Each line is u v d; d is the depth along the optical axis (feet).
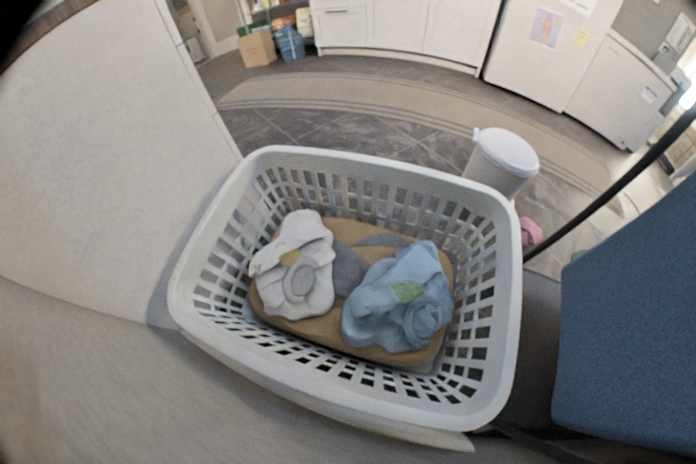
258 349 1.005
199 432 0.486
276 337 1.449
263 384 1.261
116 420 0.269
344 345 1.476
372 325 1.388
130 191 0.767
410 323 1.313
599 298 0.763
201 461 0.366
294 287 1.438
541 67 2.824
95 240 0.614
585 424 0.564
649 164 0.412
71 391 0.197
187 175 1.150
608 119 2.988
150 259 1.034
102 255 0.674
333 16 3.462
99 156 0.504
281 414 0.963
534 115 3.486
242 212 1.532
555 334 1.404
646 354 0.400
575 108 3.388
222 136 1.311
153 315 1.118
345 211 1.893
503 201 1.255
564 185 2.597
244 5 5.419
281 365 0.911
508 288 1.057
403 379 1.341
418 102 3.286
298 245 1.472
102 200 0.605
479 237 1.561
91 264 0.608
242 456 0.491
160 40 0.473
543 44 2.334
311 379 0.880
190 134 1.033
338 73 3.936
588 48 1.789
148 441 0.299
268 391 1.214
